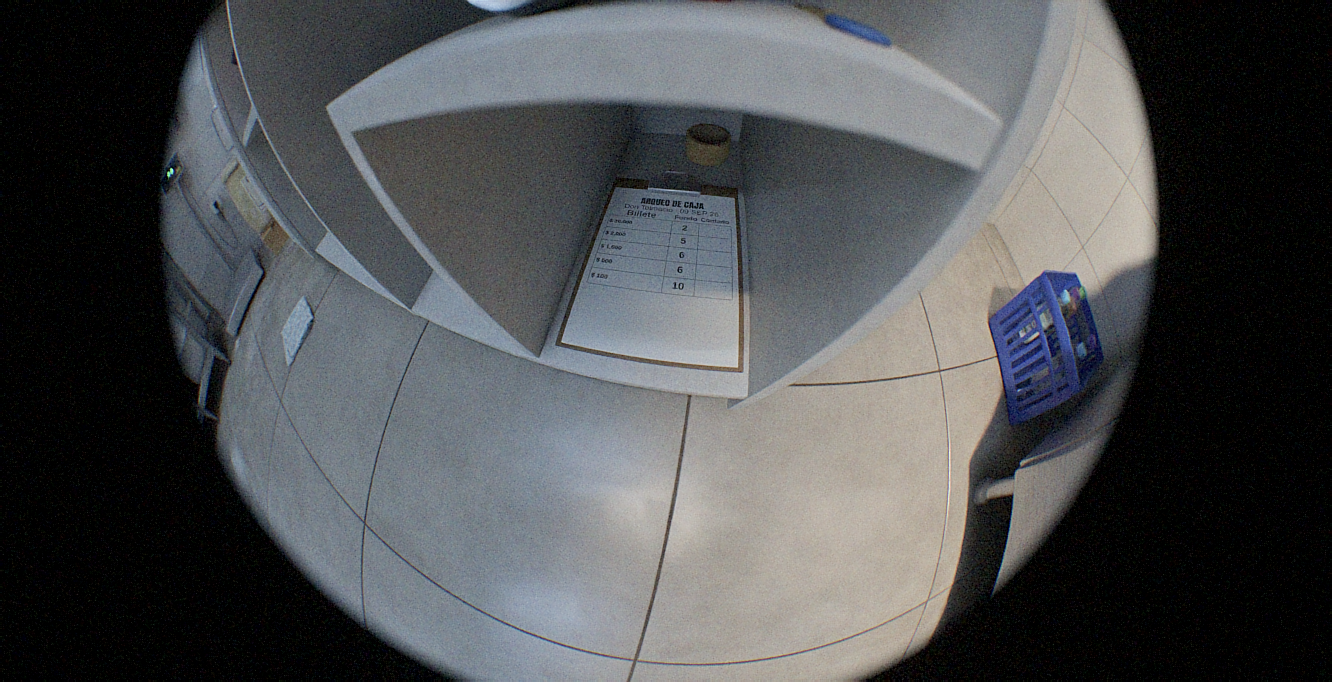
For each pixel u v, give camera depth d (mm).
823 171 174
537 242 288
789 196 246
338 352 336
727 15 62
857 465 262
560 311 346
